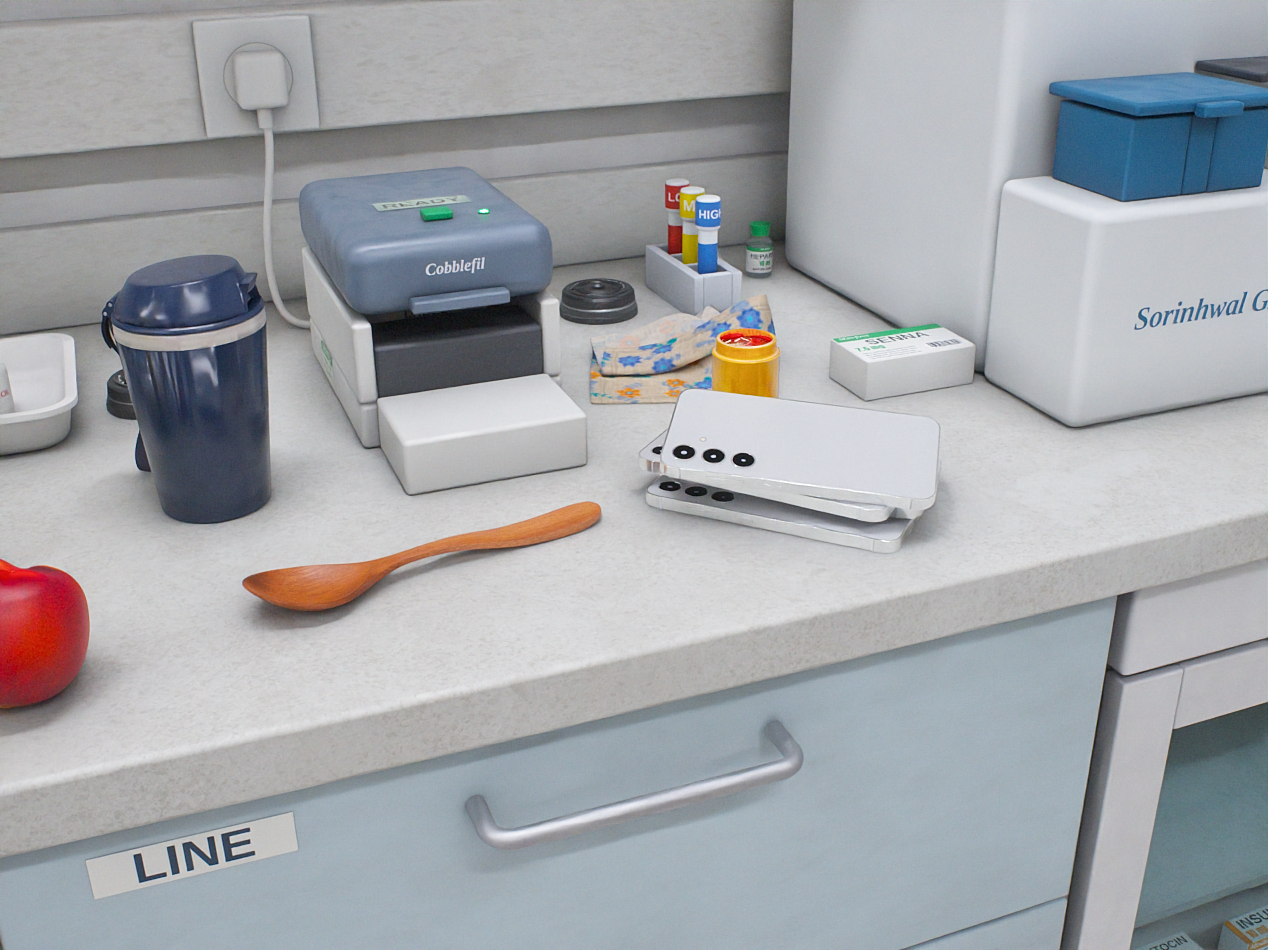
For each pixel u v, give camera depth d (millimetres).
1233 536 758
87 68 970
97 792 561
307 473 815
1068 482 793
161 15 991
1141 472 804
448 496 784
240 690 607
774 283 1148
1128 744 825
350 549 727
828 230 1105
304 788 621
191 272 719
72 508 775
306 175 1106
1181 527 742
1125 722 816
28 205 1037
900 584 688
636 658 636
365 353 820
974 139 901
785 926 775
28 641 566
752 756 714
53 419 839
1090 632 774
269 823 620
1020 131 877
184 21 982
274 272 1107
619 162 1201
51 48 956
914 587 686
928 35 930
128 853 599
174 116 1004
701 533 740
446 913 680
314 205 900
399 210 863
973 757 778
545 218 1174
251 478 757
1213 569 762
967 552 717
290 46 1007
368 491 791
